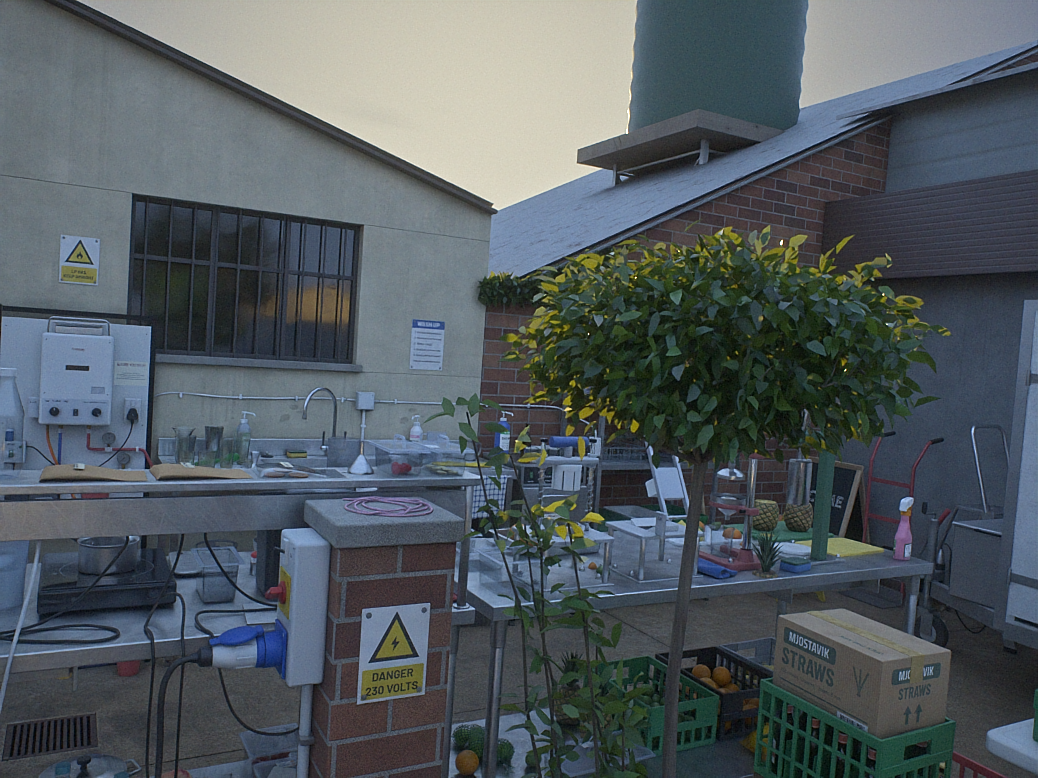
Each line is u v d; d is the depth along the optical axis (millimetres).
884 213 5964
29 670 1658
